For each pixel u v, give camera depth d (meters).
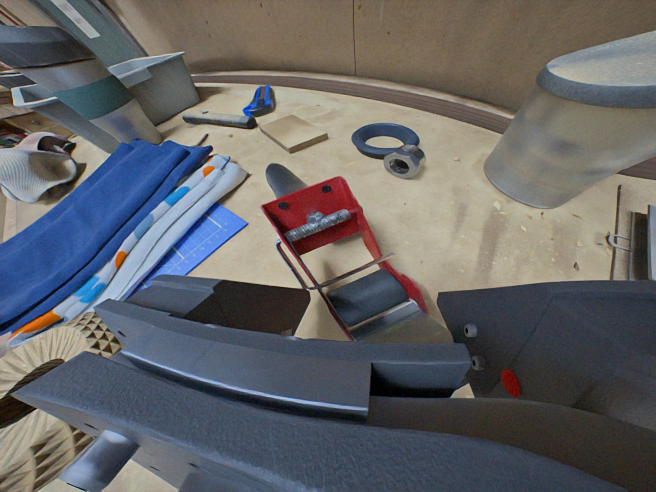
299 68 0.373
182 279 0.058
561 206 0.171
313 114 0.307
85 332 0.082
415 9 0.192
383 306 0.125
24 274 0.159
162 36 0.489
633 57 0.100
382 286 0.127
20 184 0.257
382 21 0.218
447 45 0.206
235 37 0.365
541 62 0.174
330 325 0.144
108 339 0.084
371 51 0.267
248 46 0.374
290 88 0.388
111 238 0.185
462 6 0.173
